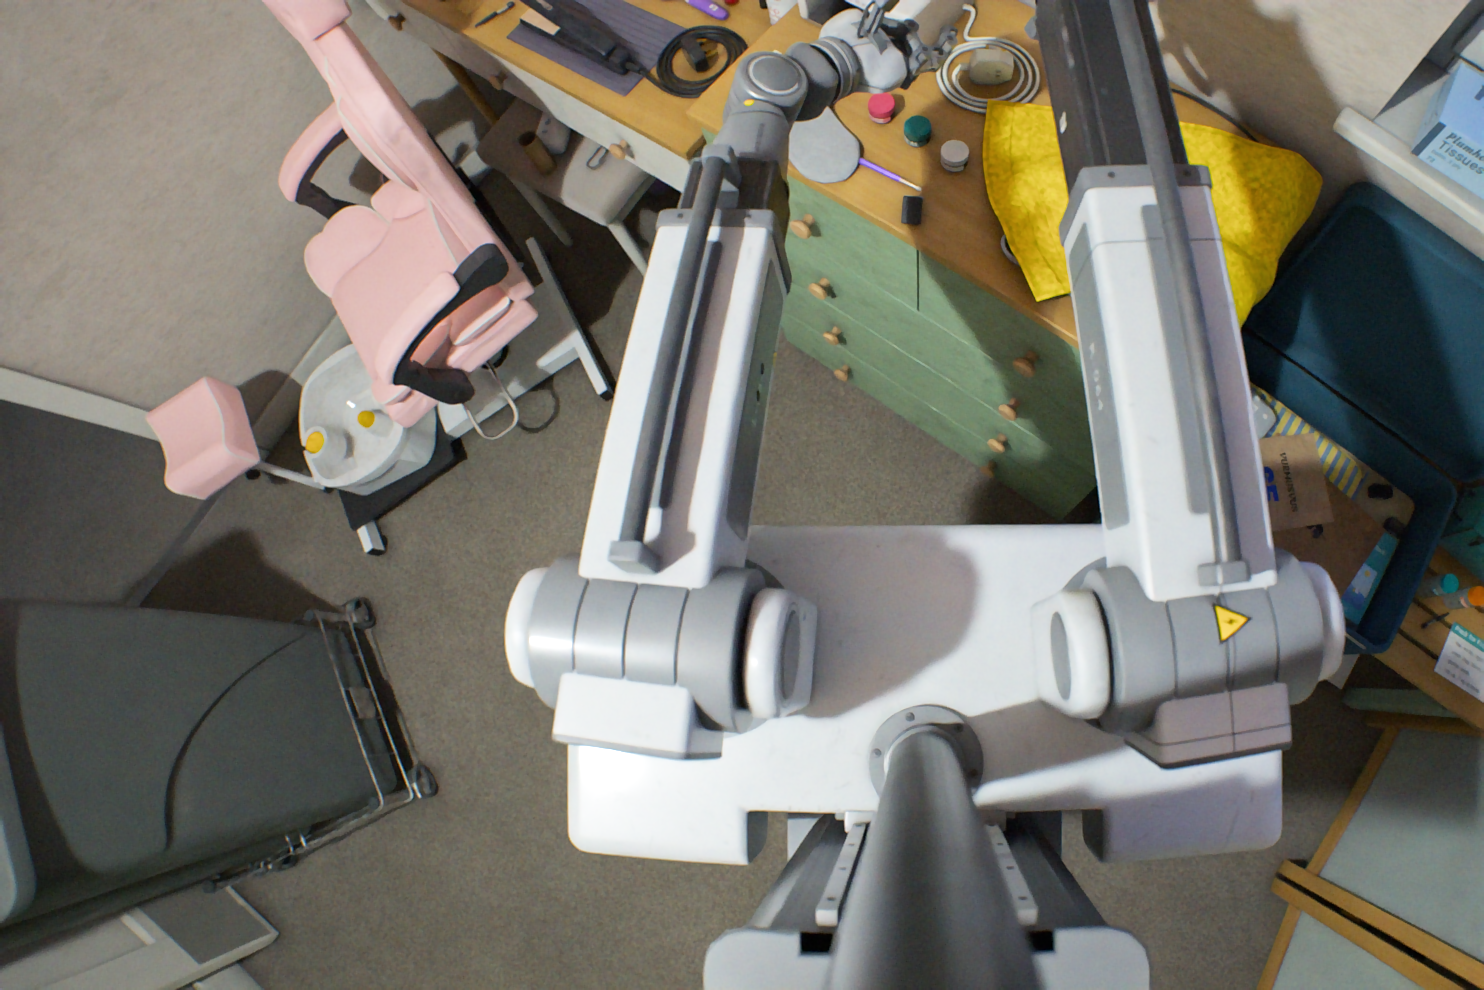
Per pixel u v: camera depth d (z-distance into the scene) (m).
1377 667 1.635
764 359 0.515
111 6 1.047
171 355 1.409
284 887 1.521
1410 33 0.684
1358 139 0.808
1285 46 0.798
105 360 1.303
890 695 0.570
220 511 1.730
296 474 1.611
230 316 1.483
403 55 1.502
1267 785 0.551
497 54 1.150
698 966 1.503
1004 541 0.595
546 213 1.718
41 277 1.153
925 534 0.598
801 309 1.441
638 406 0.456
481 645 1.658
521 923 1.517
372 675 1.639
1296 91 0.844
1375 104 0.784
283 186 1.228
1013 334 0.975
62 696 0.874
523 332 1.748
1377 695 1.484
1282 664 0.400
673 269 0.489
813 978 0.327
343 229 1.342
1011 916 0.170
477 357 1.365
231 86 1.239
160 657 1.031
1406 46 0.699
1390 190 0.875
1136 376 0.426
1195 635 0.400
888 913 0.155
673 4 1.148
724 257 0.492
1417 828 1.212
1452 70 0.817
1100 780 0.555
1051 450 1.270
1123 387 0.427
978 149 0.925
